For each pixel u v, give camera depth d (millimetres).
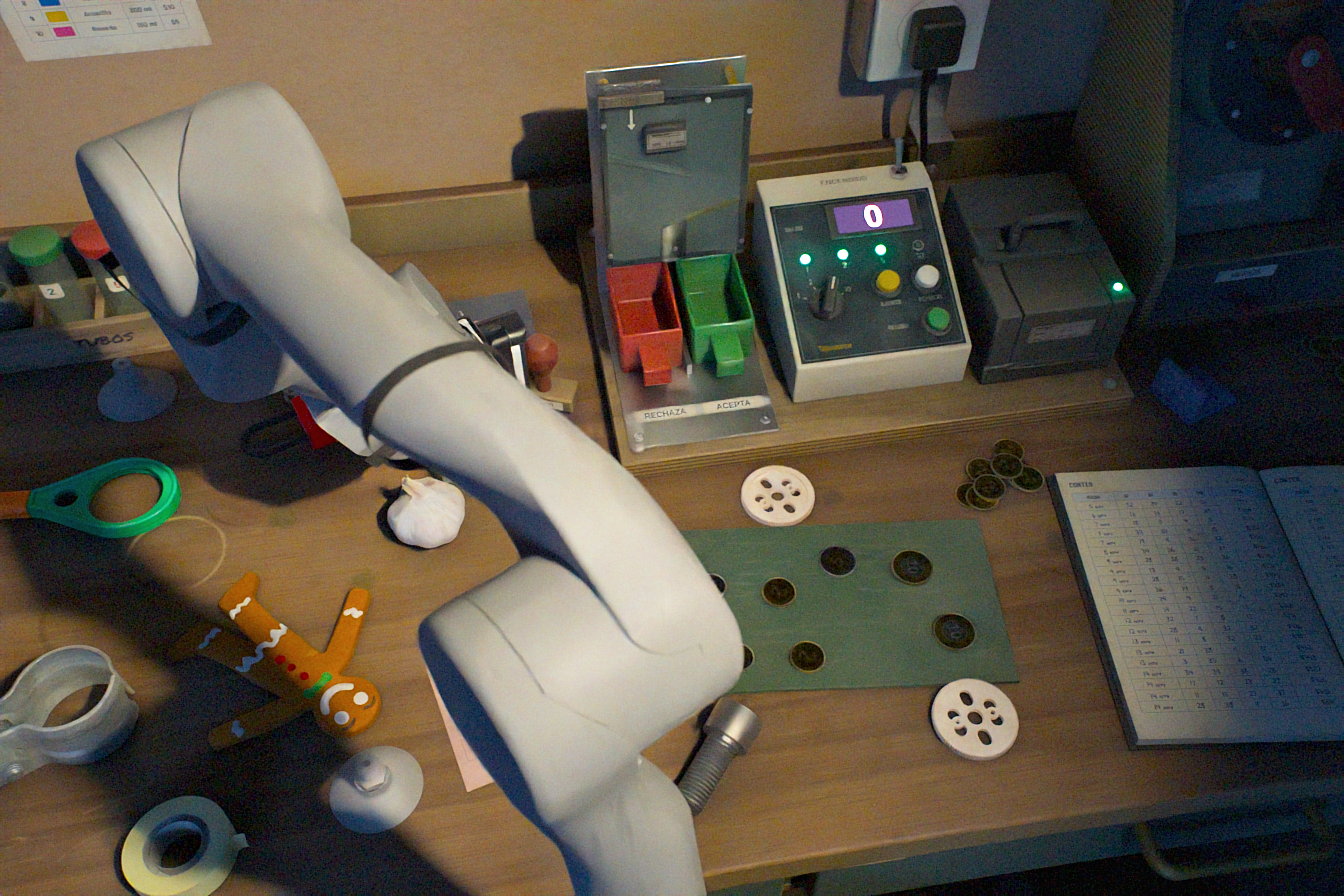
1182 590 846
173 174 436
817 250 934
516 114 1004
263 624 828
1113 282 911
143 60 920
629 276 970
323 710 789
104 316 964
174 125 446
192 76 935
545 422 357
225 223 424
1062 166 1086
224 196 430
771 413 925
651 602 347
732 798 764
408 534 849
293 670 807
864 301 924
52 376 968
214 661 820
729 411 926
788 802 763
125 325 958
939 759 781
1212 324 1010
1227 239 972
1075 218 908
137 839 730
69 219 1012
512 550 873
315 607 845
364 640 829
